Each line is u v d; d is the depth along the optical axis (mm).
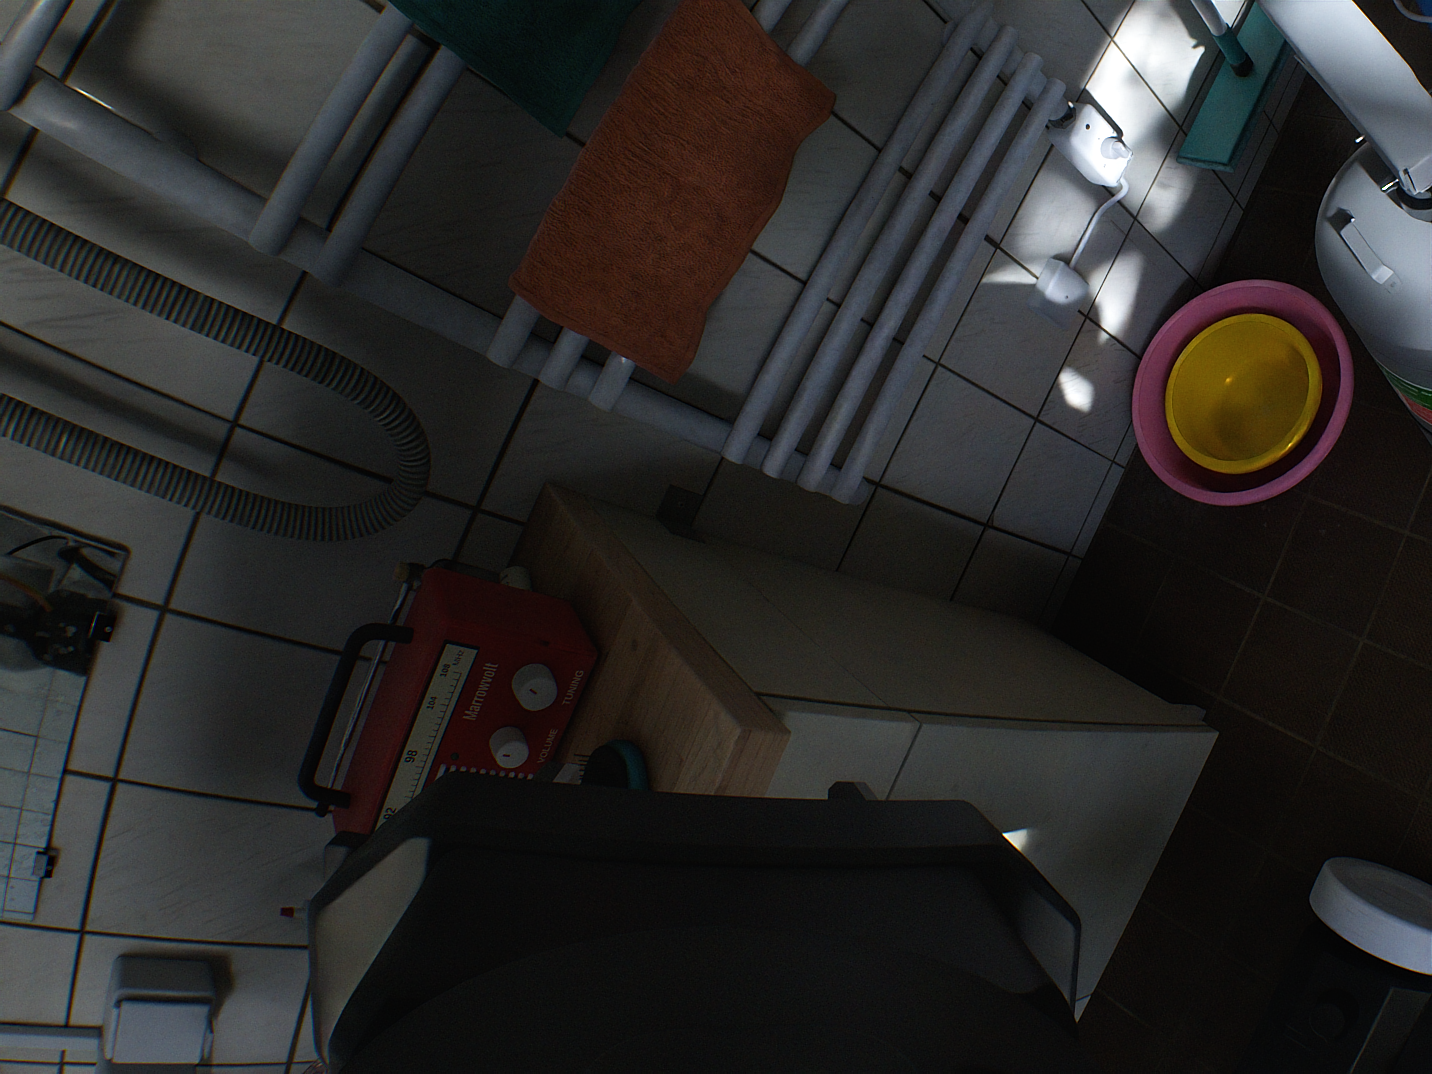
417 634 421
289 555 465
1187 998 950
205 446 410
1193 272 1383
